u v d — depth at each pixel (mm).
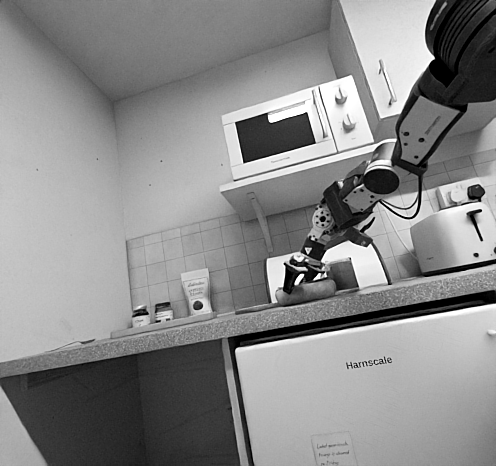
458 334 549
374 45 1030
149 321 1233
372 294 587
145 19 1226
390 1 1051
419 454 525
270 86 1443
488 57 282
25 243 897
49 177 1052
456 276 563
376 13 1053
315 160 891
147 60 1418
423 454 524
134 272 1387
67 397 916
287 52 1461
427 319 566
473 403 524
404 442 534
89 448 952
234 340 720
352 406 562
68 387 928
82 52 1315
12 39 1032
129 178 1510
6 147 909
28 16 1130
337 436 557
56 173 1090
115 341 683
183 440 1198
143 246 1404
